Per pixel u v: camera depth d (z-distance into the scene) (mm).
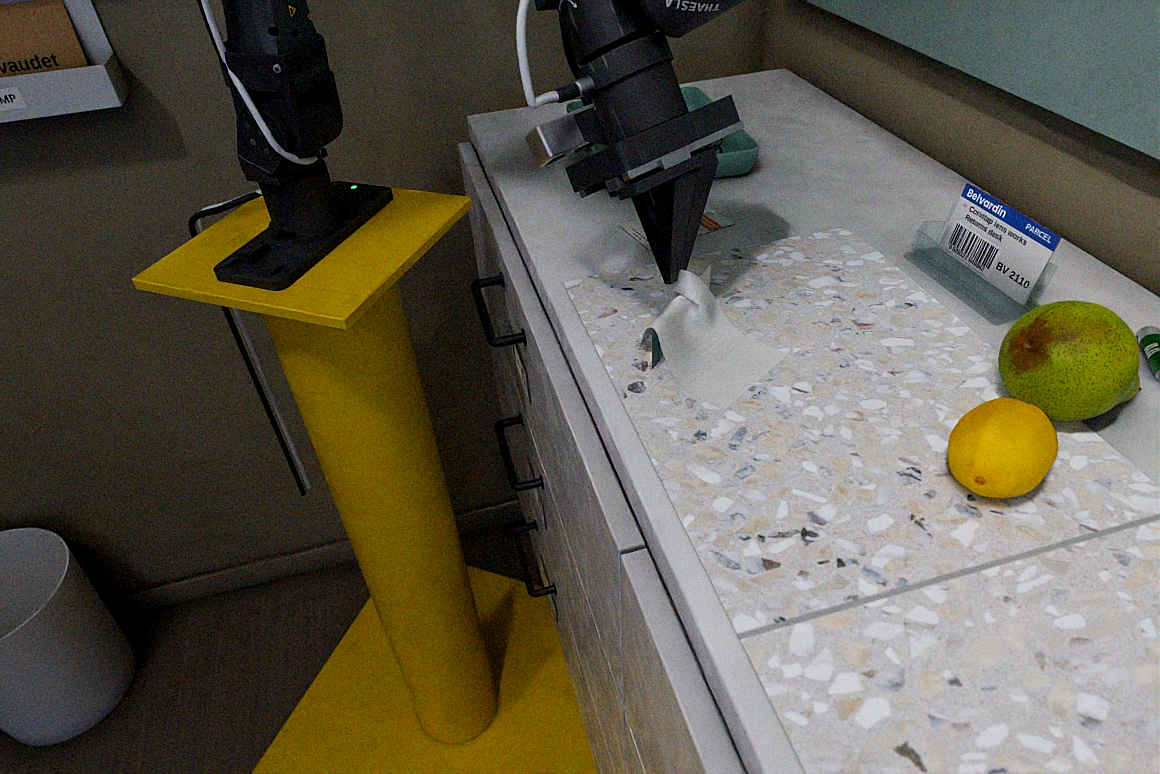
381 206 750
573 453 567
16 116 880
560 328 614
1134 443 472
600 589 579
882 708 350
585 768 1200
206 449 1305
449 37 1005
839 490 454
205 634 1443
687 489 461
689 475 470
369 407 776
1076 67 599
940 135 795
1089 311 453
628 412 519
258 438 1320
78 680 1246
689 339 565
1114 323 446
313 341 713
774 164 817
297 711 1300
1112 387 442
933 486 452
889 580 404
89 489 1292
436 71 1027
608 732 730
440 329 1282
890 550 418
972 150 756
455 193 1140
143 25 907
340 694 1320
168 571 1455
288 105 594
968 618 384
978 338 561
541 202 777
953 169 787
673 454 485
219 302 646
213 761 1254
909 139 844
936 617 385
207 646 1422
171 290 660
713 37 1099
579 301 629
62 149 965
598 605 609
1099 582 396
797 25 1015
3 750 1288
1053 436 421
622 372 553
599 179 488
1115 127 578
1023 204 707
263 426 1307
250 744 1273
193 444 1292
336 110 642
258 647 1415
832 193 756
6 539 1280
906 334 569
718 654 377
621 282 648
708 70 1127
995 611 386
